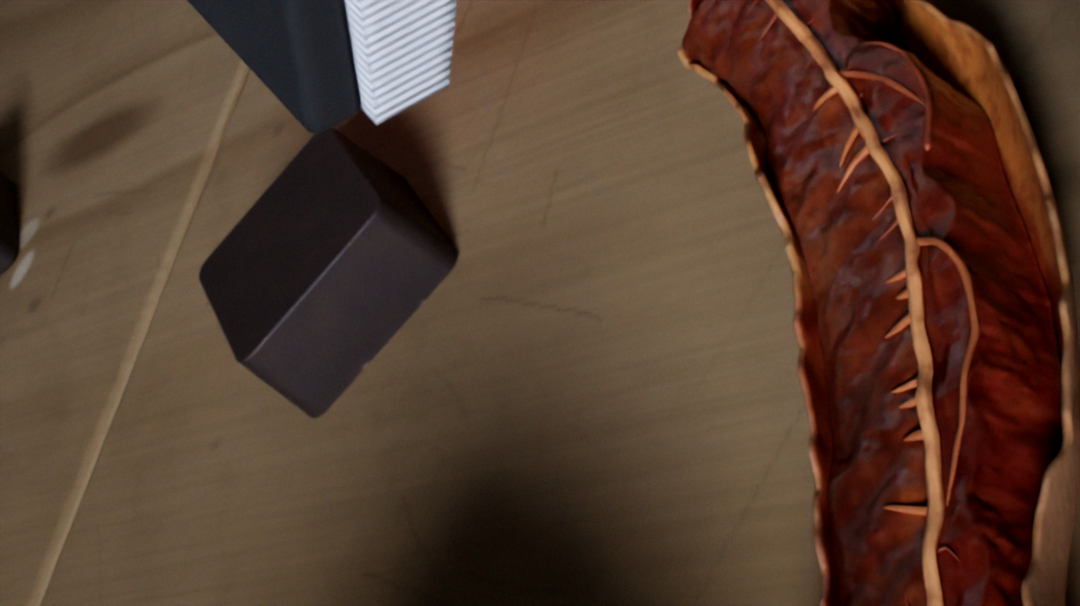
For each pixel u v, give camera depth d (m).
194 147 0.374
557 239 0.270
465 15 0.325
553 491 0.241
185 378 0.326
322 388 0.287
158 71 0.409
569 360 0.253
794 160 0.220
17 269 0.404
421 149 0.311
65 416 0.350
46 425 0.354
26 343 0.380
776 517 0.212
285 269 0.288
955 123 0.209
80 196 0.402
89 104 0.427
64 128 0.430
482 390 0.264
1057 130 0.214
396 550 0.258
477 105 0.306
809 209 0.213
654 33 0.281
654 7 0.285
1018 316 0.191
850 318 0.200
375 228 0.280
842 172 0.211
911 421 0.184
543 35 0.303
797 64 0.228
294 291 0.283
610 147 0.273
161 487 0.312
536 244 0.273
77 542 0.322
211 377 0.320
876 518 0.181
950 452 0.180
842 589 0.183
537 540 0.238
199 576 0.289
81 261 0.383
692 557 0.218
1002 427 0.181
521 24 0.310
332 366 0.286
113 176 0.395
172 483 0.310
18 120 0.454
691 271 0.245
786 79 0.228
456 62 0.319
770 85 0.231
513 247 0.277
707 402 0.230
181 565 0.294
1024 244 0.200
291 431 0.293
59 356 0.366
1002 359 0.185
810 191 0.214
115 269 0.370
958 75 0.222
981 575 0.171
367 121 0.330
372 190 0.283
